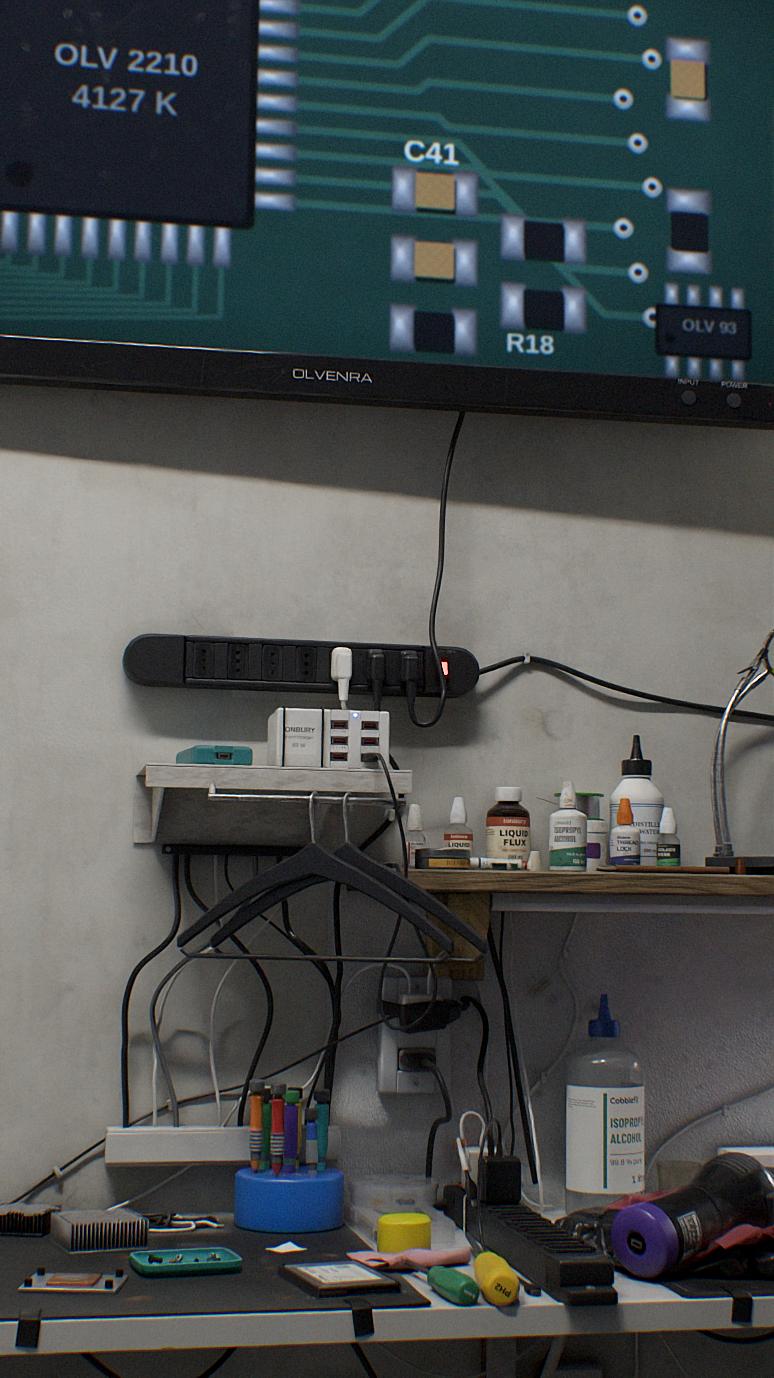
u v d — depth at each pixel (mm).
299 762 1855
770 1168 1754
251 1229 1812
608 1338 1984
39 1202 1876
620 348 2035
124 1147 1873
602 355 2030
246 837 1959
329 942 1969
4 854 1908
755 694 2105
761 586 2122
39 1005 1898
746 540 2124
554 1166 1991
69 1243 1678
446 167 2024
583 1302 1505
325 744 1862
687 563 2106
